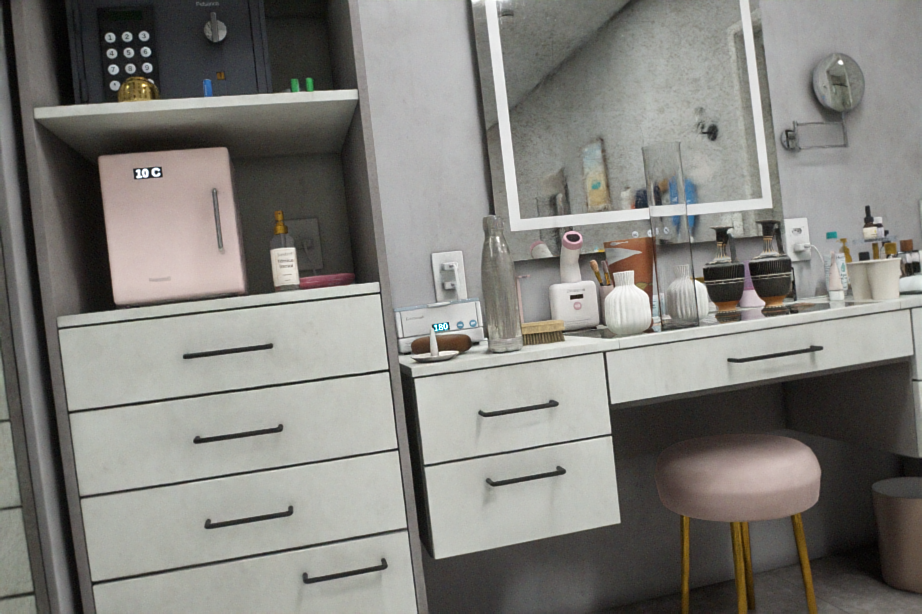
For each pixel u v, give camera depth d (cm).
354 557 129.2
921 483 191.4
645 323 149.5
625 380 141.3
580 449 139.1
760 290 168.9
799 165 207.2
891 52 215.1
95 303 144.8
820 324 151.6
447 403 133.2
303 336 127.4
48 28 131.3
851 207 211.2
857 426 176.4
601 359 140.2
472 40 185.2
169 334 122.4
